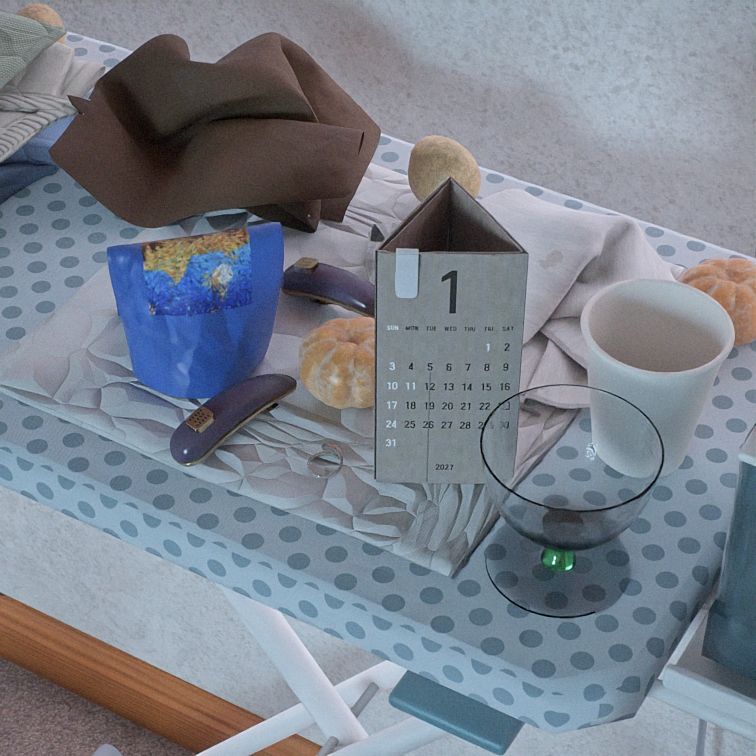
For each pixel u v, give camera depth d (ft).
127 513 3.374
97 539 6.255
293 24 4.519
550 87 4.238
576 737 5.553
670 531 3.325
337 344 3.481
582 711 3.080
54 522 6.329
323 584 3.230
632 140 4.207
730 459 3.461
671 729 5.311
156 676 6.523
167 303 3.453
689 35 3.974
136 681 6.570
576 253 3.719
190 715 6.490
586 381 3.592
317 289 3.714
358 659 5.889
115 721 6.715
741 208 4.162
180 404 3.551
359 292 3.681
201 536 3.316
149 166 4.105
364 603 3.199
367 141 4.188
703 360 3.383
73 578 6.472
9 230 3.960
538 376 3.577
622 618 3.175
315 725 6.230
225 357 3.525
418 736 4.045
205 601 6.139
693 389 3.242
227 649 6.236
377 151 4.181
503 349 3.194
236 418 3.428
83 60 4.451
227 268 3.452
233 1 4.575
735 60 3.952
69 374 3.612
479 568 3.257
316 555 3.277
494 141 4.411
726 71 3.979
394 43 4.394
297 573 3.249
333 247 3.914
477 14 4.225
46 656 6.755
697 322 3.374
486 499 3.374
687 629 3.275
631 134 4.199
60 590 6.562
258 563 3.271
